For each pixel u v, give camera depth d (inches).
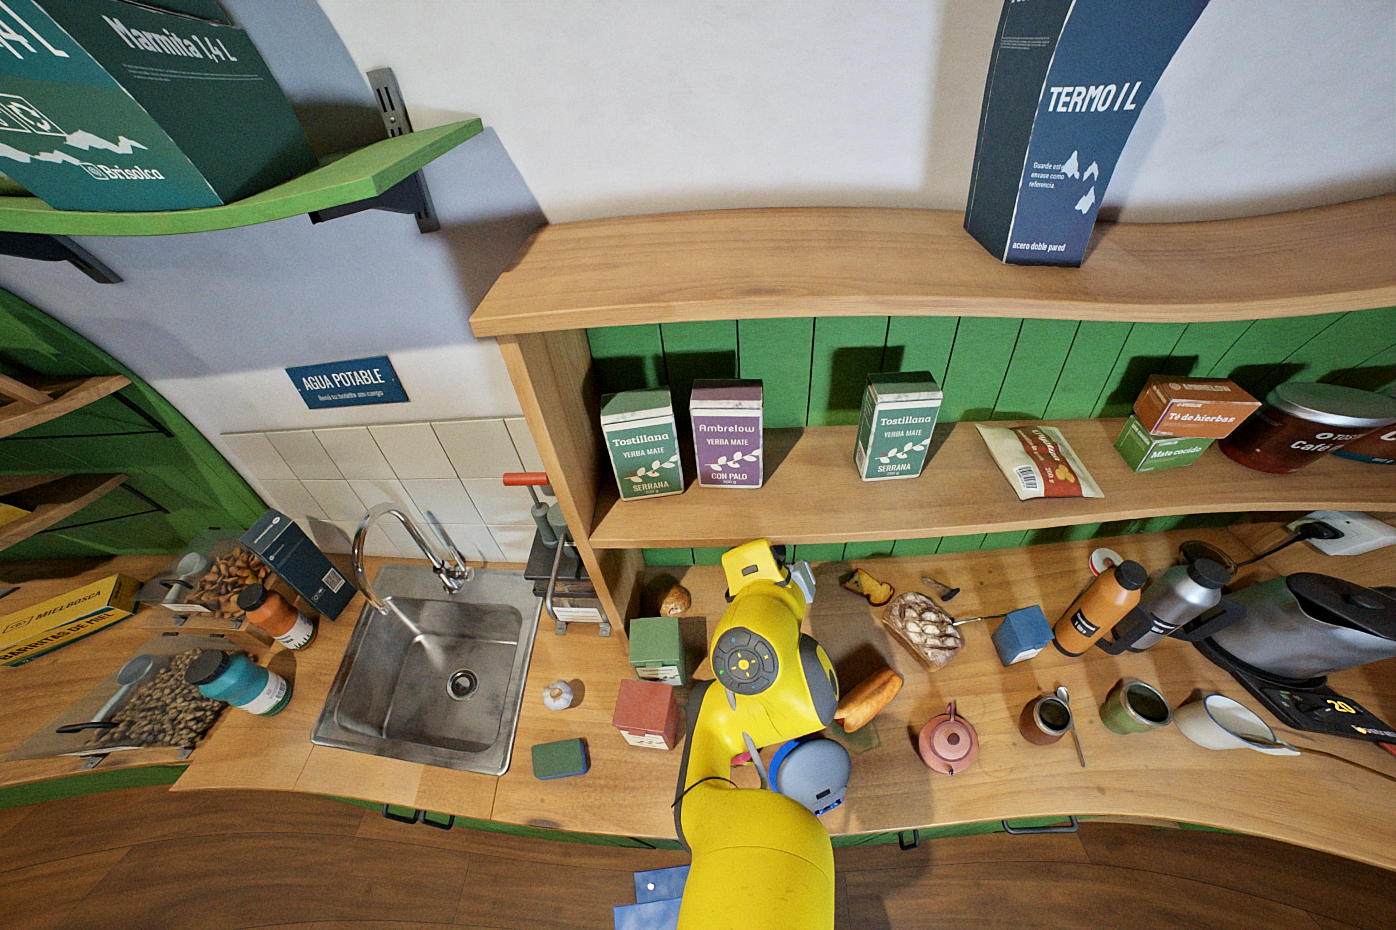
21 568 53.19
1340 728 29.98
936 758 31.02
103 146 13.89
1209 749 29.82
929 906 48.13
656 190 24.79
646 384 32.61
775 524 29.11
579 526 28.41
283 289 28.23
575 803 31.92
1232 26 18.40
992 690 35.00
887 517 28.74
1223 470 28.22
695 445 29.01
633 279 19.88
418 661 47.27
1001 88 16.71
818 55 19.83
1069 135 15.49
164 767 47.89
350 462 38.99
